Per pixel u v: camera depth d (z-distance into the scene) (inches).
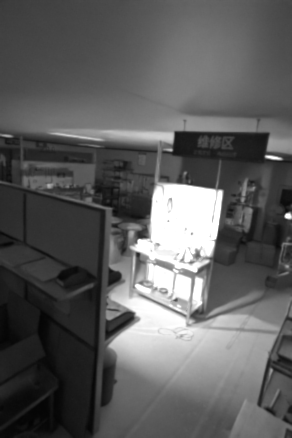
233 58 26.71
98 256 68.60
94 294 71.65
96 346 74.08
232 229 296.93
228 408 93.86
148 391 97.79
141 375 104.74
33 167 278.04
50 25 23.17
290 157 209.20
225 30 21.33
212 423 87.94
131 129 106.21
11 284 100.73
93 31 23.55
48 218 80.08
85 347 74.72
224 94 40.66
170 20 20.55
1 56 32.41
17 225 92.04
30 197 84.65
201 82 35.65
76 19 21.71
